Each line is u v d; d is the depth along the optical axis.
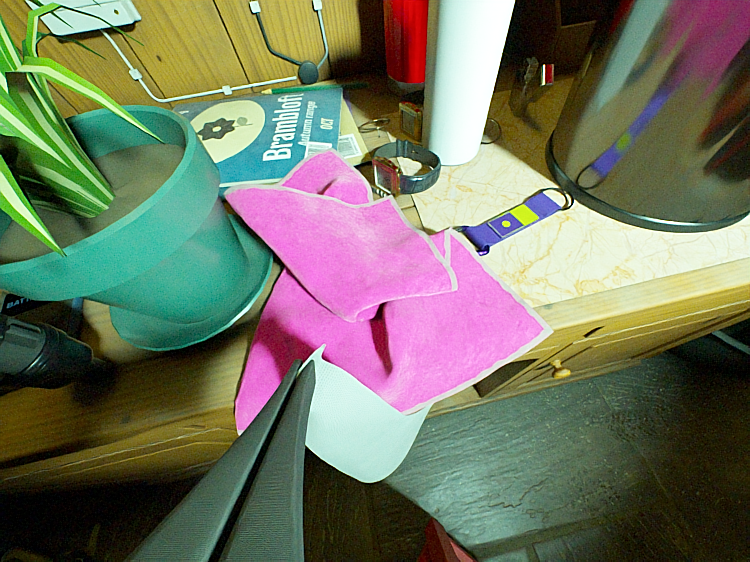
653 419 0.916
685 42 0.167
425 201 0.297
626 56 0.197
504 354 0.218
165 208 0.147
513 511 0.826
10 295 0.262
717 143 0.187
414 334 0.207
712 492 0.815
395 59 0.372
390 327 0.206
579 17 0.382
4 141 0.108
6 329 0.163
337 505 0.863
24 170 0.124
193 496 0.078
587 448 0.890
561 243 0.257
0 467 0.213
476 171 0.315
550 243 0.258
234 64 0.411
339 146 0.345
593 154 0.248
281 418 0.104
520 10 0.429
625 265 0.241
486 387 0.811
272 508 0.075
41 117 0.126
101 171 0.193
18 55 0.136
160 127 0.199
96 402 0.216
